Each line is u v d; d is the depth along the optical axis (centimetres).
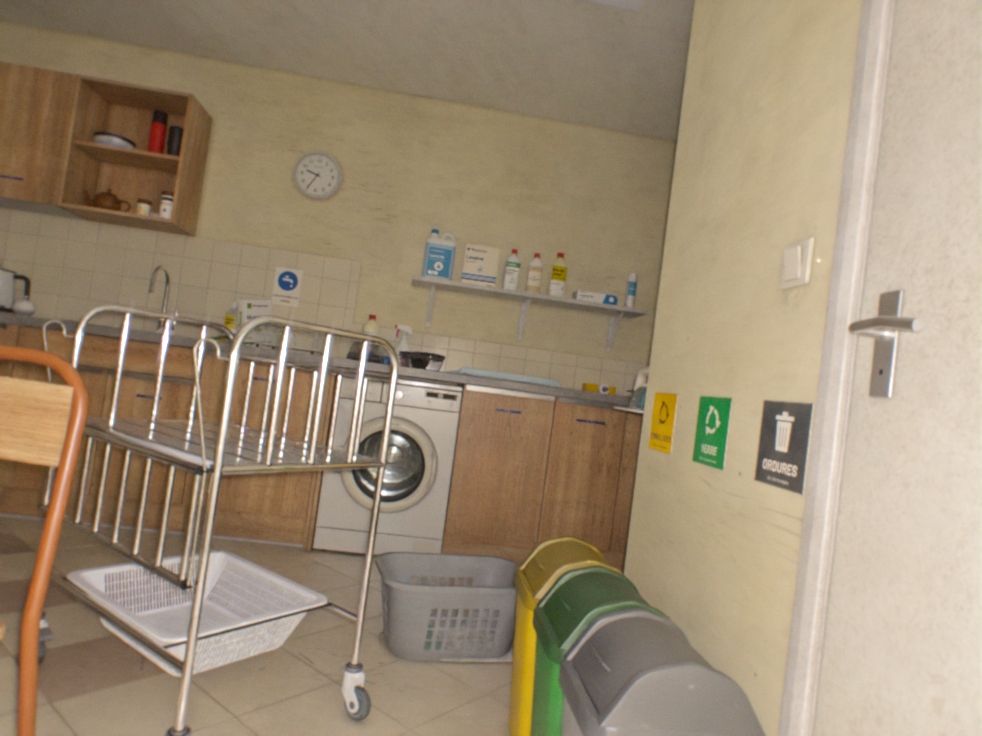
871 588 85.8
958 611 72.3
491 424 305.2
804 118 117.6
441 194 363.1
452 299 362.6
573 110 356.5
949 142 82.9
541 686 131.0
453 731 159.7
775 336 117.4
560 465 308.4
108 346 287.1
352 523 298.0
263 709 158.2
